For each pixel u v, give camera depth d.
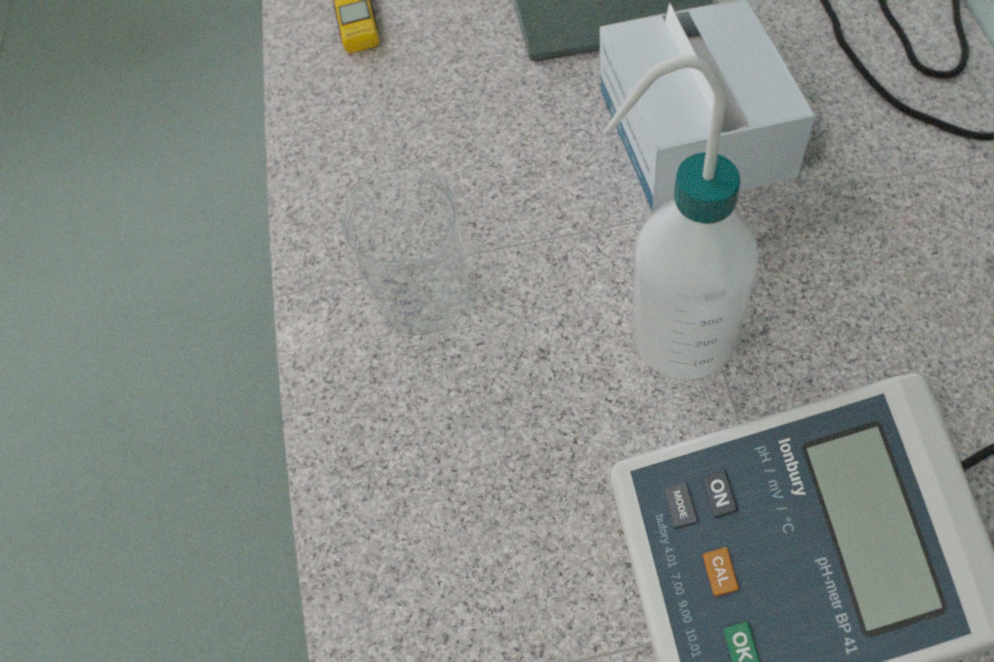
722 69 0.622
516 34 0.734
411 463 0.573
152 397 1.545
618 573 0.543
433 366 0.602
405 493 0.564
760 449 0.523
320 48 0.731
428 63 0.721
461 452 0.576
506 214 0.654
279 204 0.661
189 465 1.490
